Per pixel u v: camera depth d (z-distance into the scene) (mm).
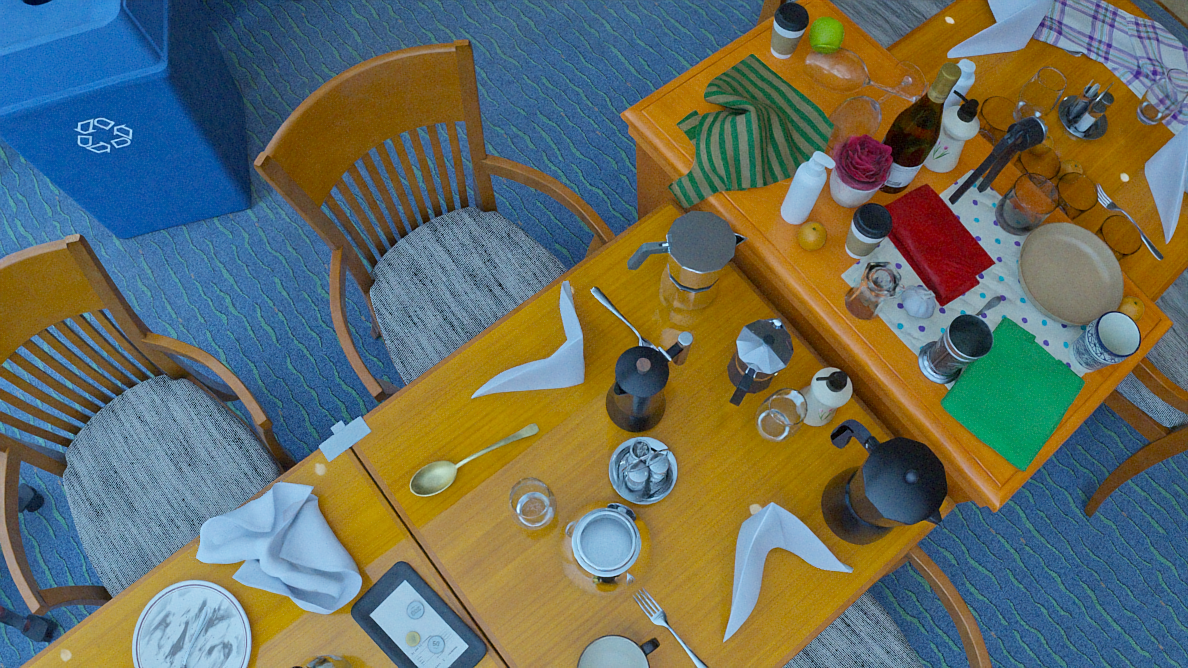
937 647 2001
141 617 1297
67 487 1661
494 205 1927
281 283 2366
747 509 1390
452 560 1358
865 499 1188
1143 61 1719
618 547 1359
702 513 1387
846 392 1329
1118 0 1824
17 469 1548
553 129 2559
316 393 2245
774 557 1360
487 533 1374
